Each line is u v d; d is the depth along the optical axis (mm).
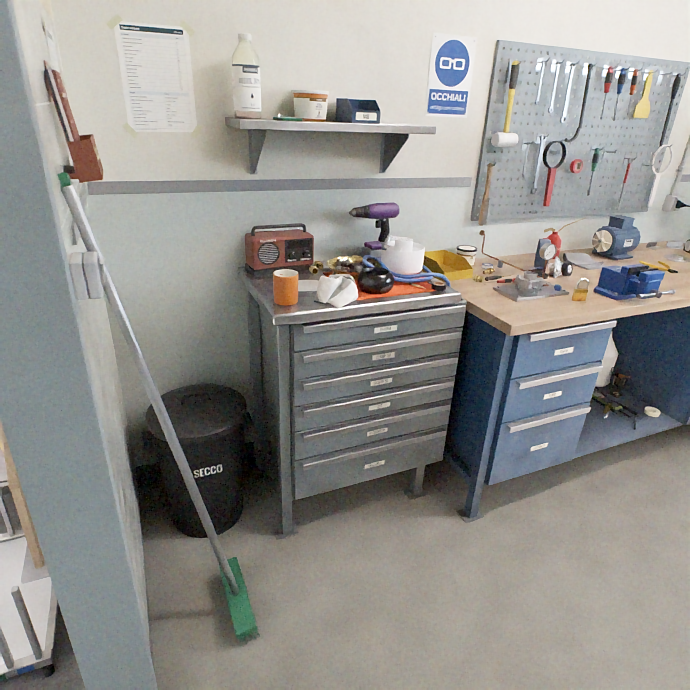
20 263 806
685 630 1640
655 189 2562
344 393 1731
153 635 1547
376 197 2005
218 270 1867
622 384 2600
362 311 1590
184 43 1528
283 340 1568
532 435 1945
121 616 1198
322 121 1687
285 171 1815
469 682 1461
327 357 1608
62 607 1118
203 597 1673
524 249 2442
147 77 1526
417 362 1794
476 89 1986
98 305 1432
